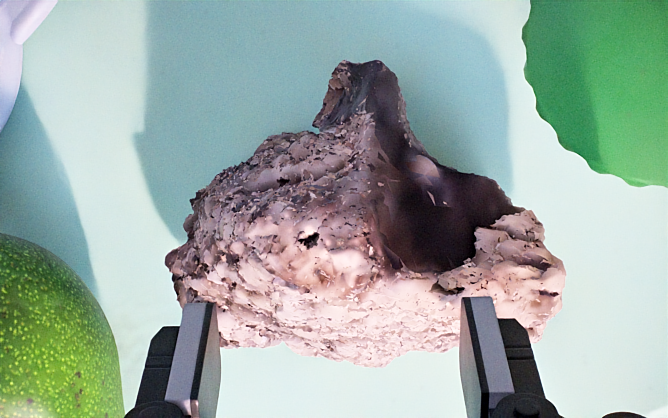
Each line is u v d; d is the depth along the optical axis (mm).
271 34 306
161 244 321
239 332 296
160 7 312
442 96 296
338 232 257
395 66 298
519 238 270
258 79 308
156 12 313
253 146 311
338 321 270
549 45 206
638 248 289
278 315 275
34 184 328
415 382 307
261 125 309
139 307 325
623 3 202
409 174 265
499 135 294
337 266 257
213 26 309
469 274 262
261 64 307
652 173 204
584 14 203
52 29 321
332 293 261
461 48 294
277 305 272
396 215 260
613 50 203
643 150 204
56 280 289
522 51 290
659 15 200
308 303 268
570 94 206
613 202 289
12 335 275
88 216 325
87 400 289
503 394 214
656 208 286
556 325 296
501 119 293
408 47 297
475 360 223
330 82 286
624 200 288
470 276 262
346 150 268
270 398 318
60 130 324
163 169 318
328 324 273
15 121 327
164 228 320
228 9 308
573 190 291
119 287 326
